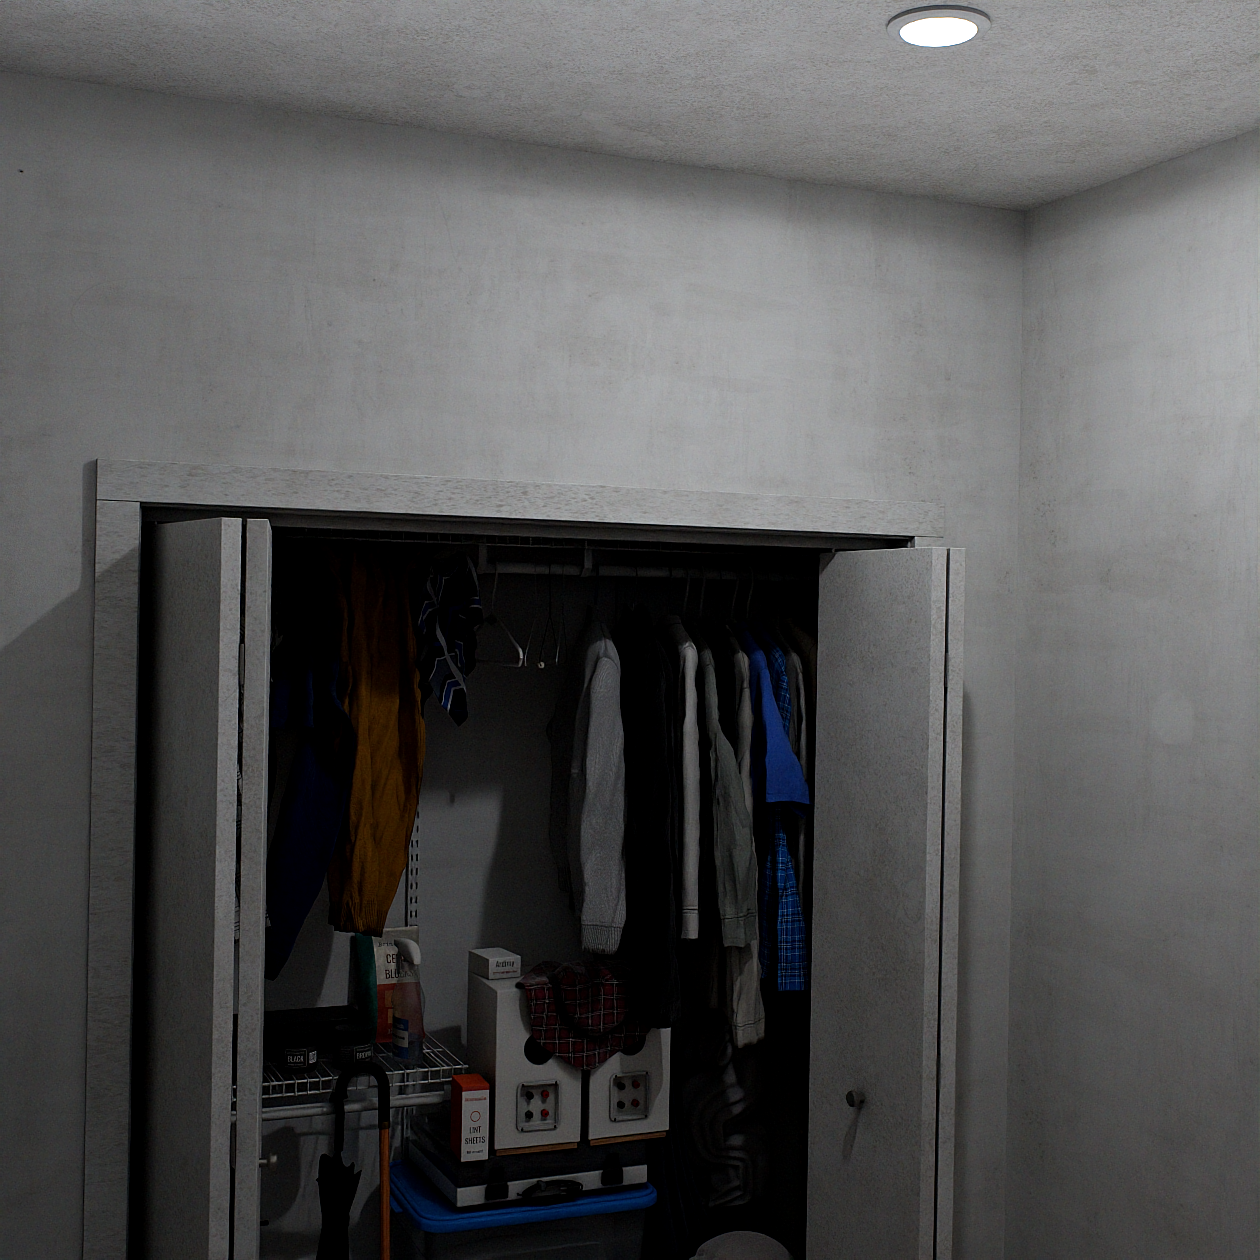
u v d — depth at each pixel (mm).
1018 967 3523
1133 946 3194
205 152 2878
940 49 2562
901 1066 3204
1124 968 3217
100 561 2801
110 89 2815
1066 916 3380
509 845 3912
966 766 3504
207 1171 2642
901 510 3415
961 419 3490
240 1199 2659
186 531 2754
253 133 2909
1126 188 3247
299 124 2941
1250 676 2926
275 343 2928
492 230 3082
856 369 3389
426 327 3035
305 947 3726
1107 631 3278
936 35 2441
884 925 3257
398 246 3013
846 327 3379
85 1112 2803
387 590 3465
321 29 2526
